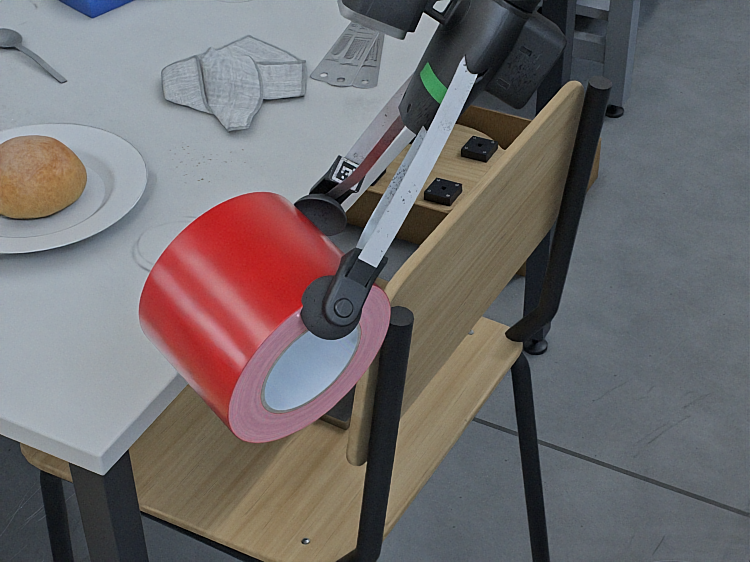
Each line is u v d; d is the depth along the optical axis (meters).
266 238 0.884
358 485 1.360
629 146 2.631
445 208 2.397
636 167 2.576
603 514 1.922
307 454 1.394
